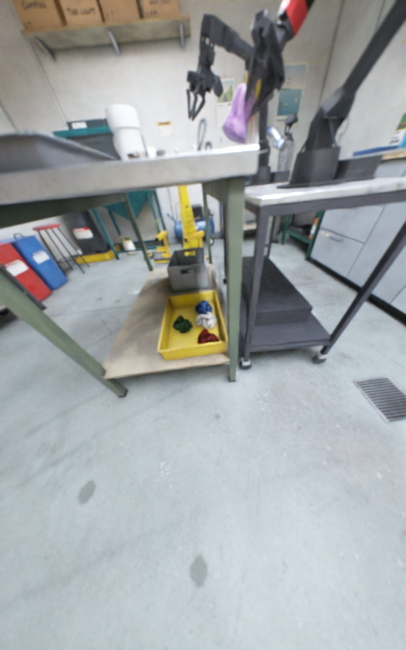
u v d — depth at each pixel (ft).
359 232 4.111
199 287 4.075
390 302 3.620
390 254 1.588
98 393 2.931
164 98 6.474
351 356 3.057
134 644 1.277
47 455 2.281
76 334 4.262
